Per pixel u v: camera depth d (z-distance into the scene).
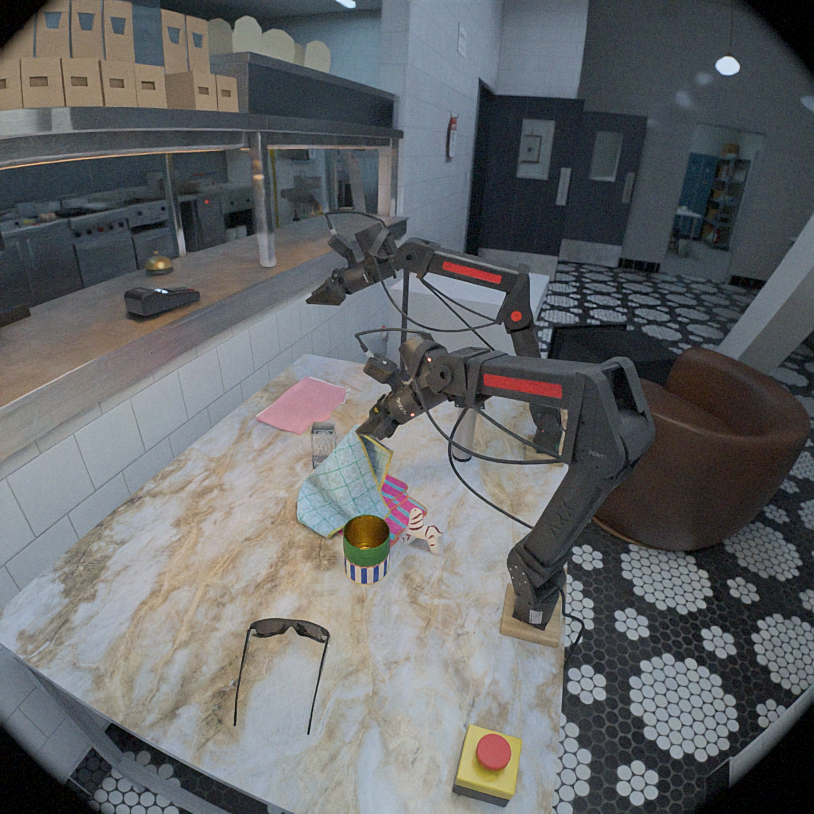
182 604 0.711
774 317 1.738
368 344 2.432
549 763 0.522
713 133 8.571
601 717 1.234
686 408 2.001
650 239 6.086
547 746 0.541
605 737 1.181
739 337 2.039
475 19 3.376
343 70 5.228
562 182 4.900
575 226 6.236
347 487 0.852
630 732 1.188
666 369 2.539
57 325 0.983
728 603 1.573
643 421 0.500
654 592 1.634
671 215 5.857
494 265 0.909
